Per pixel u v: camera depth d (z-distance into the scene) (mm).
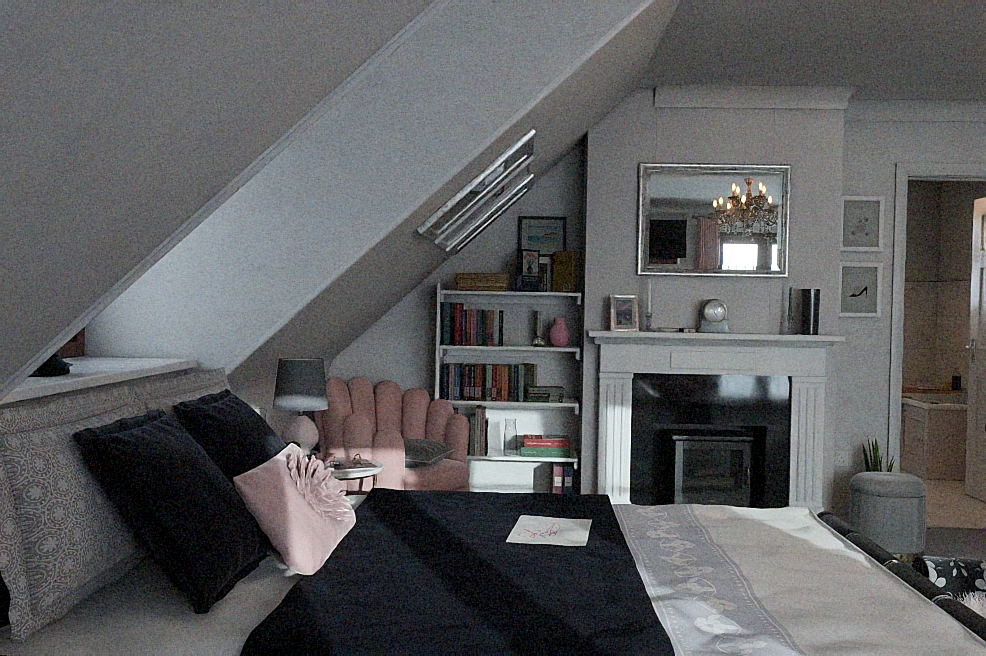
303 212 3074
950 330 7997
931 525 5305
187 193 1479
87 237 1339
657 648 1658
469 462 5294
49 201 1160
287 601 1904
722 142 4905
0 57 853
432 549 2336
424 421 4877
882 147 5169
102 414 2136
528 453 5018
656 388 4901
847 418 5210
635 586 2044
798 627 1877
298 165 3071
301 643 1663
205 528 1948
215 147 1403
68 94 987
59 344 1610
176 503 1926
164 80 1114
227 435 2448
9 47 851
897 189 5154
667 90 4869
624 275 4939
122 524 1976
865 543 2622
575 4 3026
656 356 4867
